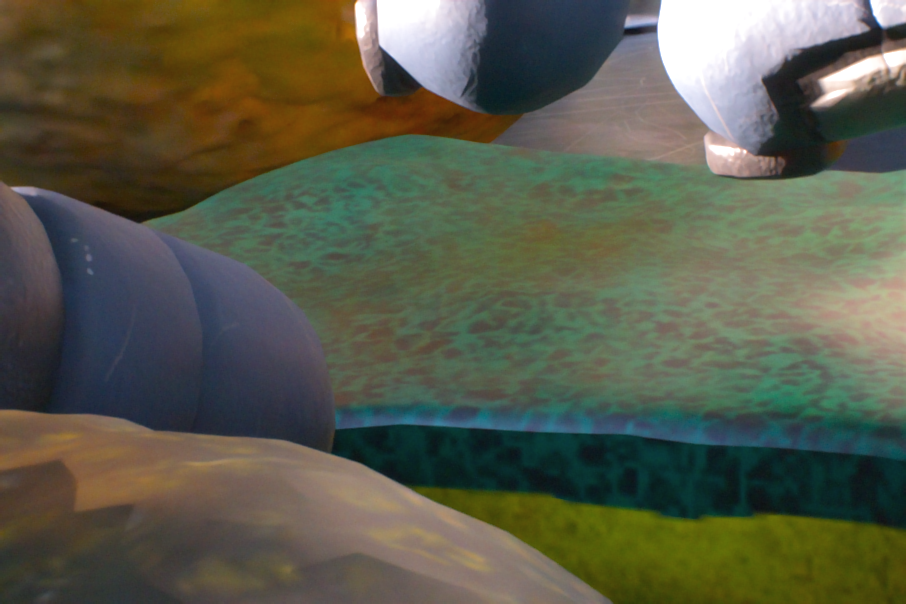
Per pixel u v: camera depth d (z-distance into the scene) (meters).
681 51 0.126
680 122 0.308
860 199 0.166
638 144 0.298
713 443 0.122
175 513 0.054
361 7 0.147
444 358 0.137
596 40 0.143
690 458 0.123
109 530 0.053
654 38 0.370
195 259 0.112
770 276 0.148
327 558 0.052
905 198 0.163
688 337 0.136
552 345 0.137
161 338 0.106
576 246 0.159
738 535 0.122
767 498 0.121
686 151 0.292
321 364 0.117
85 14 0.230
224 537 0.053
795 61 0.121
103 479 0.057
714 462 0.122
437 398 0.130
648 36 0.373
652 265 0.152
